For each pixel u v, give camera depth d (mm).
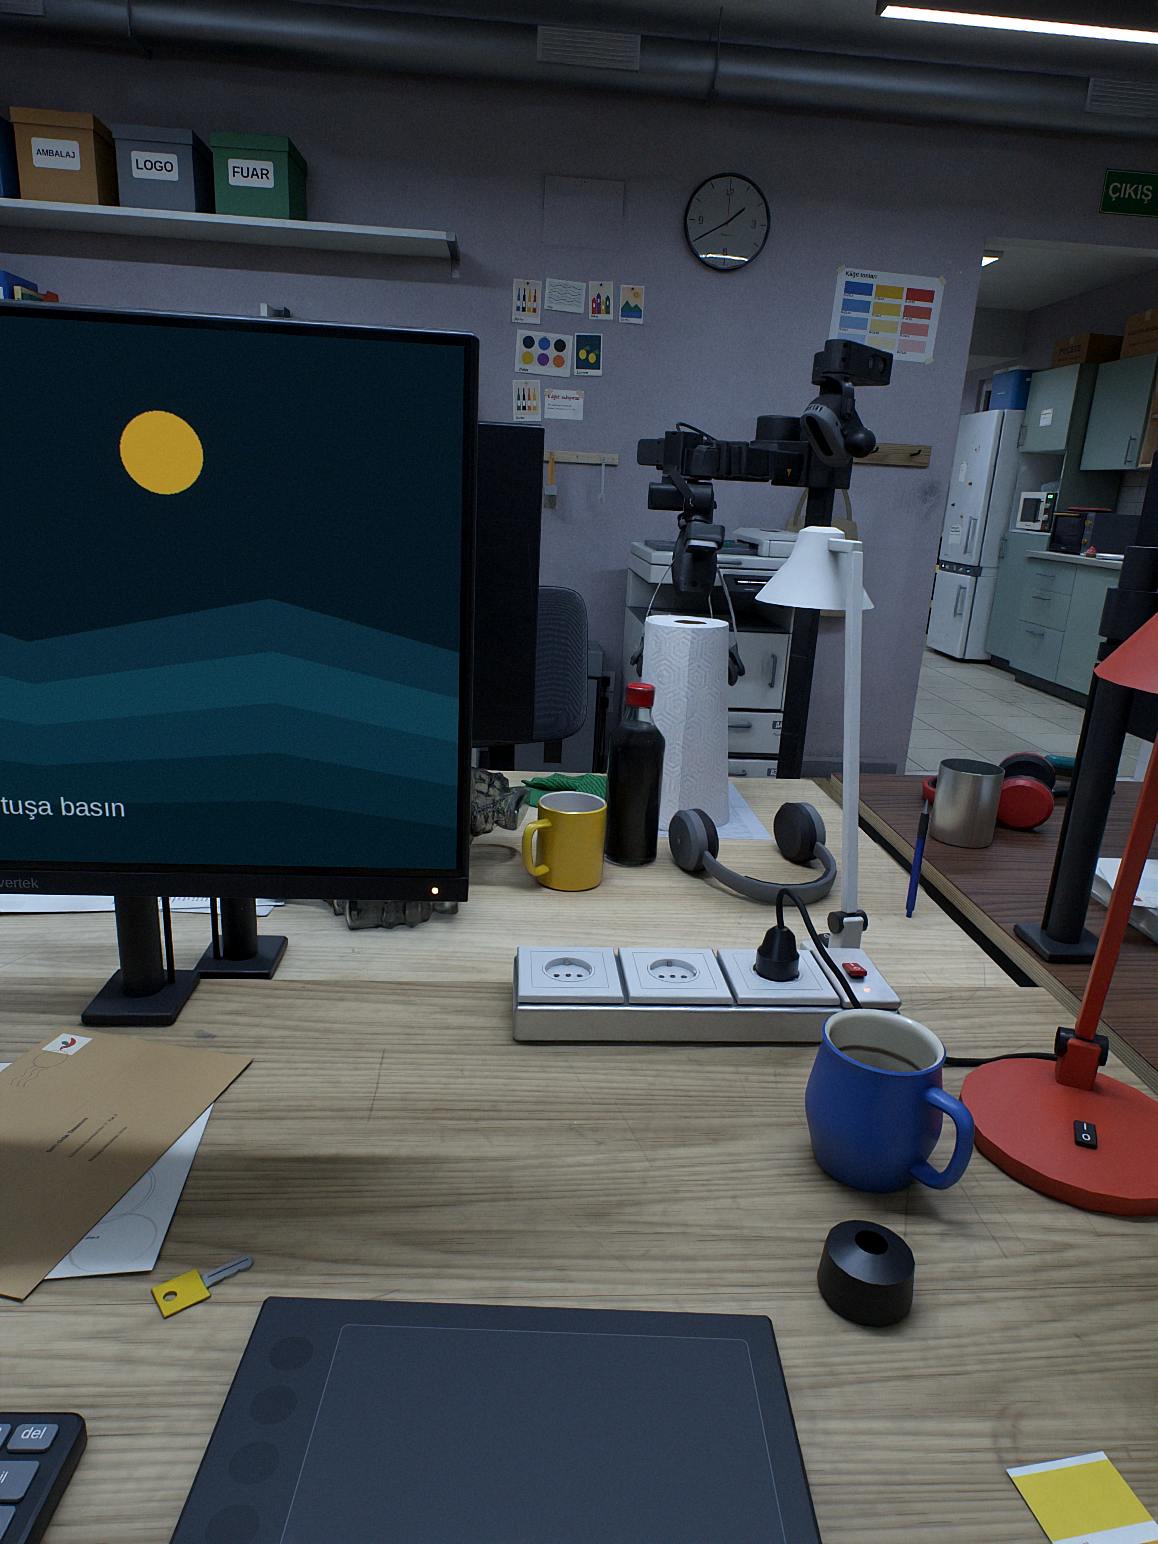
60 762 552
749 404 3759
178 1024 766
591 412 3725
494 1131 661
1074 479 6489
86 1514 407
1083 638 5943
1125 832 1354
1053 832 1338
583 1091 709
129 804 562
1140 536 1132
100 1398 458
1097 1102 689
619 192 3515
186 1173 604
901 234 3625
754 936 1019
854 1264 523
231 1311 509
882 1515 424
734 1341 498
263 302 3532
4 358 491
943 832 1268
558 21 3338
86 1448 434
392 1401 455
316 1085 700
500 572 979
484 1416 451
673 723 1274
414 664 551
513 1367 476
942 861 1206
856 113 3499
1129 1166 629
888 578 3996
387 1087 702
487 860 1183
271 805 569
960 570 7432
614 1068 740
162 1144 627
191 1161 615
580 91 3415
